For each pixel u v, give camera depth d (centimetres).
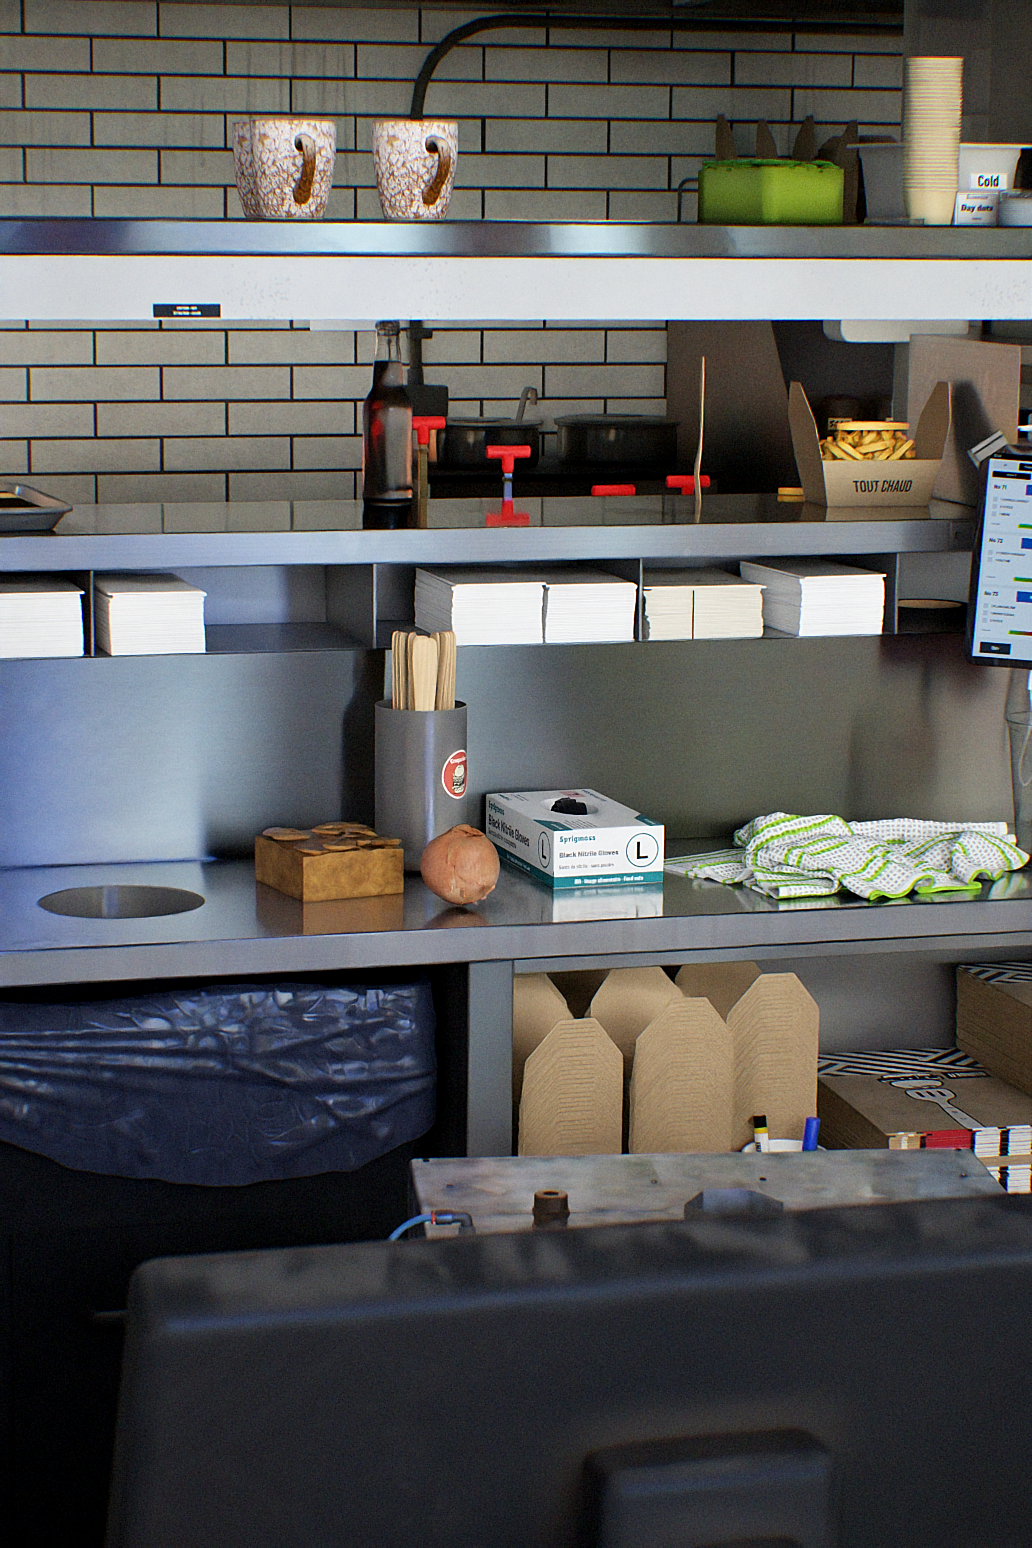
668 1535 103.4
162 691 334.0
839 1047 360.7
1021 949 364.7
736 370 596.5
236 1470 101.6
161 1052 304.7
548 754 346.3
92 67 598.1
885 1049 362.2
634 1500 102.9
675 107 628.6
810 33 631.1
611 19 619.8
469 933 308.0
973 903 321.7
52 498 341.2
